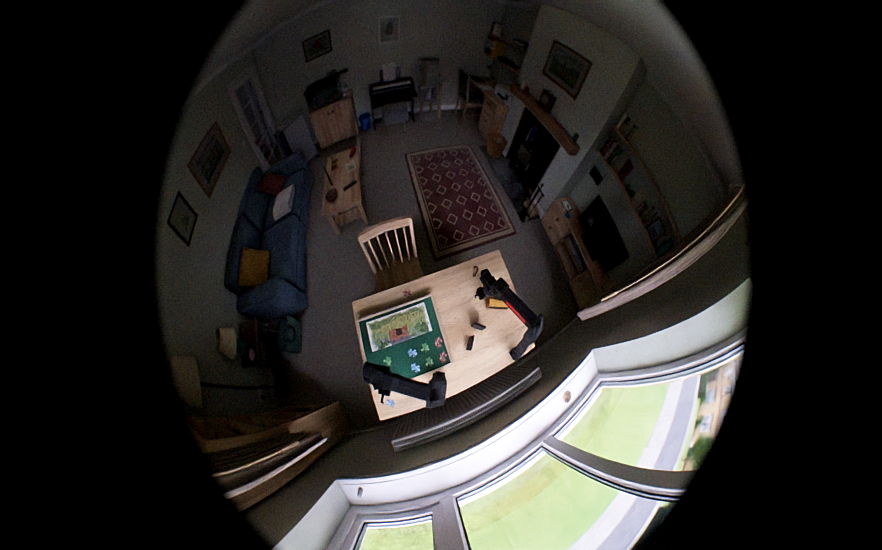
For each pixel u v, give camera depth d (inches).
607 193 61.34
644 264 47.58
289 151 72.87
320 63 56.12
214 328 17.07
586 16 19.23
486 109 101.21
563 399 30.47
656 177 33.32
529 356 65.99
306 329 58.12
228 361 20.33
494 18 68.01
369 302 40.53
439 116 118.22
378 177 91.88
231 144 25.38
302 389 48.11
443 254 80.08
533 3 38.49
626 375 23.17
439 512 15.91
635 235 50.66
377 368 23.46
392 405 32.75
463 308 43.51
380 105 103.25
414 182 93.08
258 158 51.45
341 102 77.70
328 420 37.20
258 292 37.35
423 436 31.60
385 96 99.15
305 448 14.93
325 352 56.93
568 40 36.16
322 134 86.87
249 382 28.42
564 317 77.35
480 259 48.95
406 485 20.75
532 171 92.25
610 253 60.58
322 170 89.91
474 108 127.07
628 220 53.08
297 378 49.18
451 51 87.88
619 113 37.43
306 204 72.00
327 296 65.30
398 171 95.15
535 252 88.24
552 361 47.88
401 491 19.90
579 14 21.51
